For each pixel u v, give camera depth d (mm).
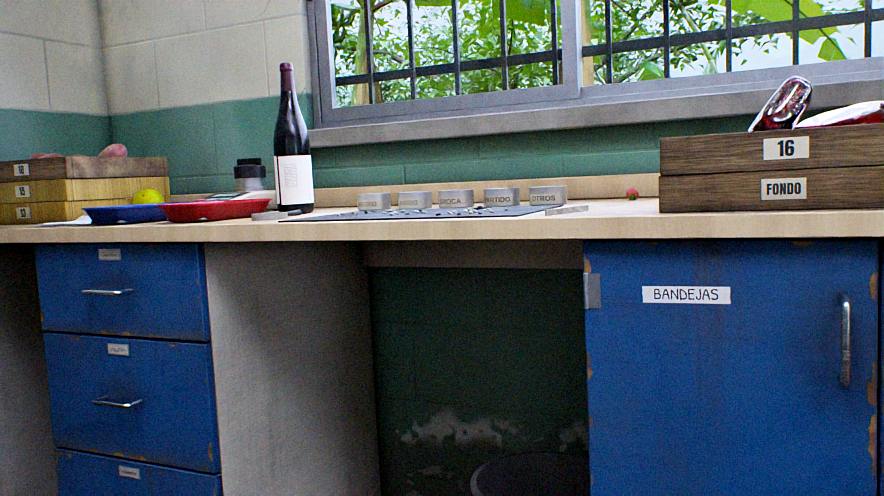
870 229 809
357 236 1105
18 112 1915
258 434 1427
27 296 1884
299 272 1550
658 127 1483
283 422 1499
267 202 1475
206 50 1978
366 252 1771
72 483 1497
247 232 1199
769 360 888
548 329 1634
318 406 1613
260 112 1921
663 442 955
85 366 1441
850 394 853
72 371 1459
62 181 1595
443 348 1757
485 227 1011
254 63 1912
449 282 1731
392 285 1801
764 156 888
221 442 1333
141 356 1368
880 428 845
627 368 966
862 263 834
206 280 1302
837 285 847
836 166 857
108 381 1416
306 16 1857
